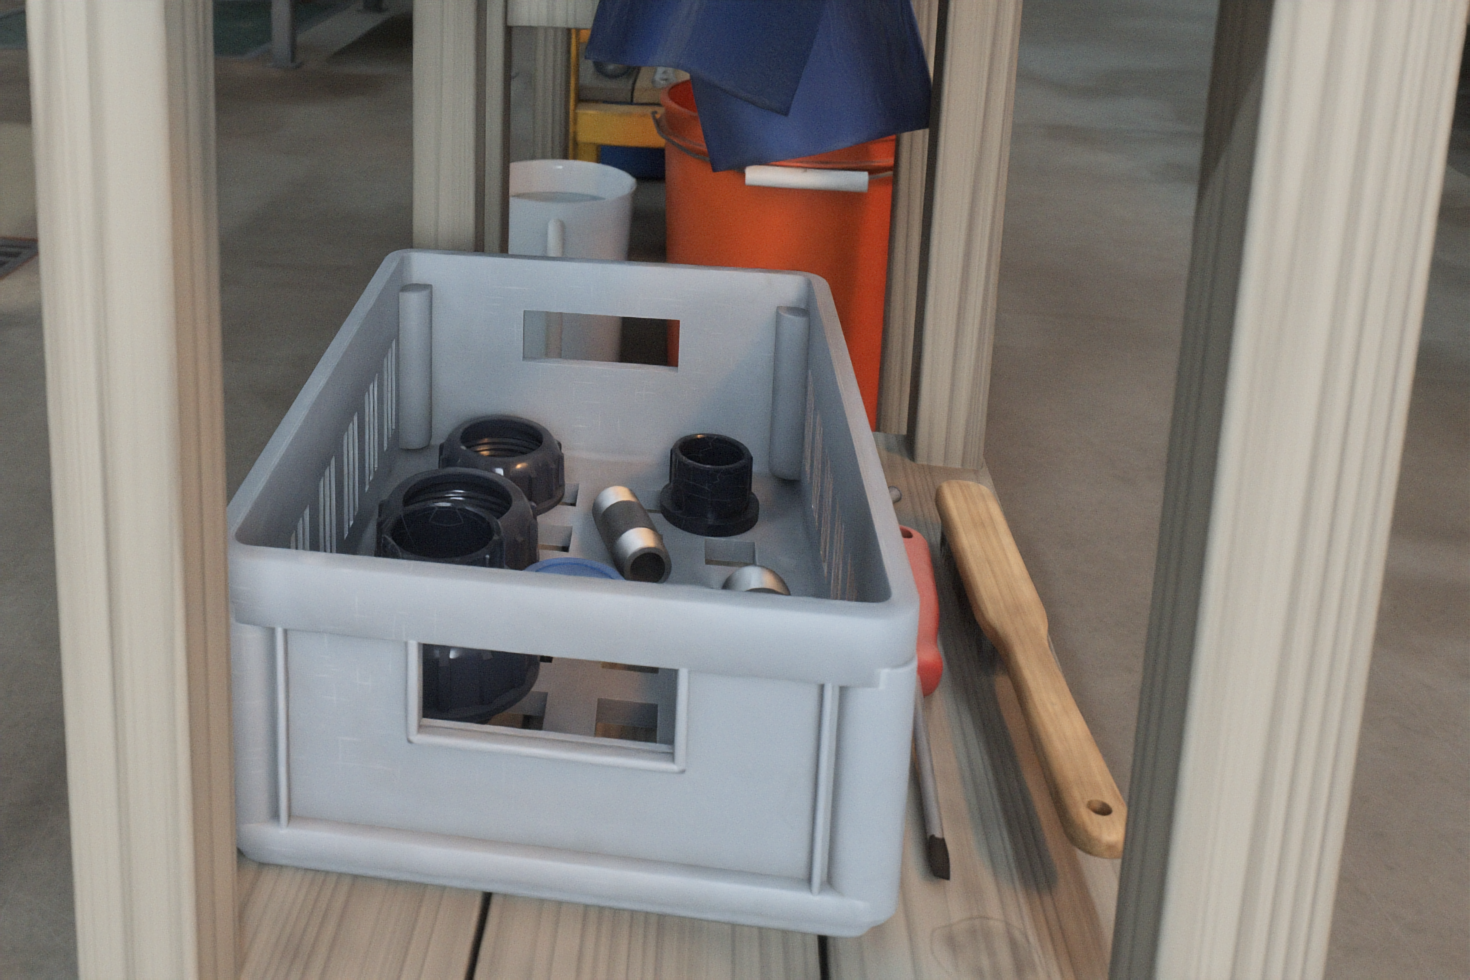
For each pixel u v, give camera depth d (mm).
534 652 479
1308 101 319
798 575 696
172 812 417
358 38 3003
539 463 751
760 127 954
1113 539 1020
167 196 380
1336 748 346
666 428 806
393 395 796
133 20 370
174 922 424
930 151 824
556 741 490
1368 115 317
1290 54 318
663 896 489
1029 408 1235
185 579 404
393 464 799
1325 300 326
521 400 817
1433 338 1399
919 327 837
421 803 505
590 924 497
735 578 642
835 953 485
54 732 805
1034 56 2856
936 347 821
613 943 489
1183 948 364
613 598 470
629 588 473
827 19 930
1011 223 1759
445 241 867
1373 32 313
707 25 935
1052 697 563
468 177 856
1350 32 314
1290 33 317
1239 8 339
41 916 675
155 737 413
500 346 812
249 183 1911
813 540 706
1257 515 339
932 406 828
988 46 783
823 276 1088
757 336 787
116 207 382
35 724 812
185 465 400
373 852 504
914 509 784
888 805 470
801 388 771
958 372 821
